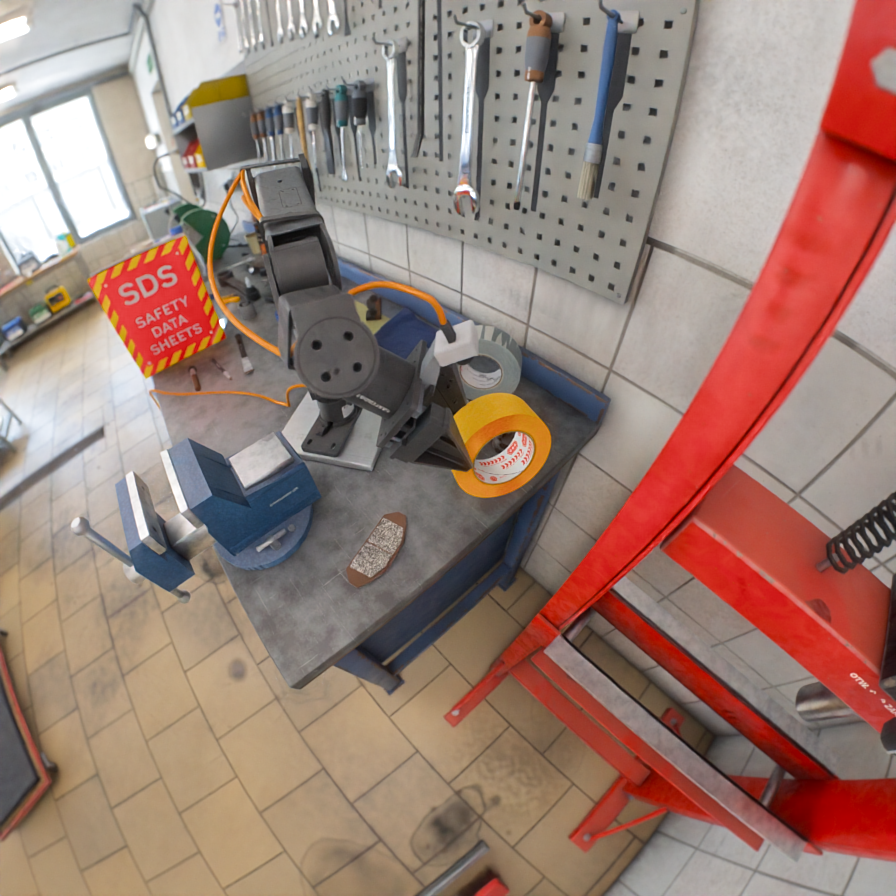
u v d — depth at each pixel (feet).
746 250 1.159
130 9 3.701
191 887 1.949
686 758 1.203
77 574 4.264
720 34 0.697
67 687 3.155
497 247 2.131
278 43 2.226
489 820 2.690
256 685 3.571
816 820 0.832
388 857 2.439
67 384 7.686
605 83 1.029
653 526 0.876
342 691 3.594
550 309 2.185
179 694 3.387
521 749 3.165
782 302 0.410
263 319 3.222
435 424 1.043
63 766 2.478
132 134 8.940
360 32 1.678
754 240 1.109
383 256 3.202
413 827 2.655
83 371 8.039
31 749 2.313
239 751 3.054
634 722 1.354
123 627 3.839
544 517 3.535
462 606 3.643
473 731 3.317
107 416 6.678
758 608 0.730
